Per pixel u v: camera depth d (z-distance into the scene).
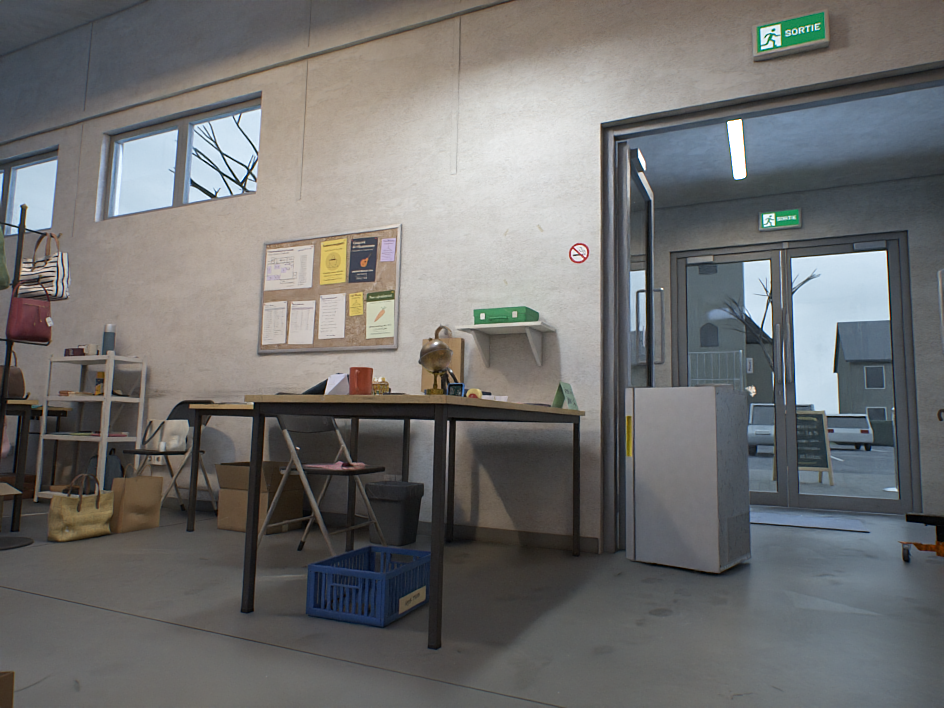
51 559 2.875
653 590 2.563
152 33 5.312
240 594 2.367
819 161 5.009
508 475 3.547
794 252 5.656
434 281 3.888
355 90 4.318
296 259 4.354
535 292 3.599
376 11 4.316
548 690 1.566
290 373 4.286
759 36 3.180
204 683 1.561
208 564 2.846
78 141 5.573
